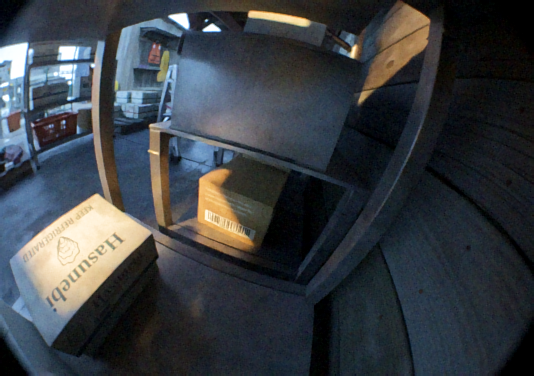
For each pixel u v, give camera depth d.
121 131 1.467
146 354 0.149
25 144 0.653
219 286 0.325
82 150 0.993
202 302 0.281
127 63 2.475
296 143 0.323
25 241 0.225
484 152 0.092
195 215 0.606
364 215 0.252
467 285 0.077
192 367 0.161
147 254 0.251
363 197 0.326
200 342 0.208
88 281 0.132
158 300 0.250
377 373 0.114
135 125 1.643
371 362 0.141
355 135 0.613
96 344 0.106
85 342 0.083
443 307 0.095
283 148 0.333
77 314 0.088
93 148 1.078
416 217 0.213
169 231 0.518
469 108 0.113
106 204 0.262
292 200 0.878
